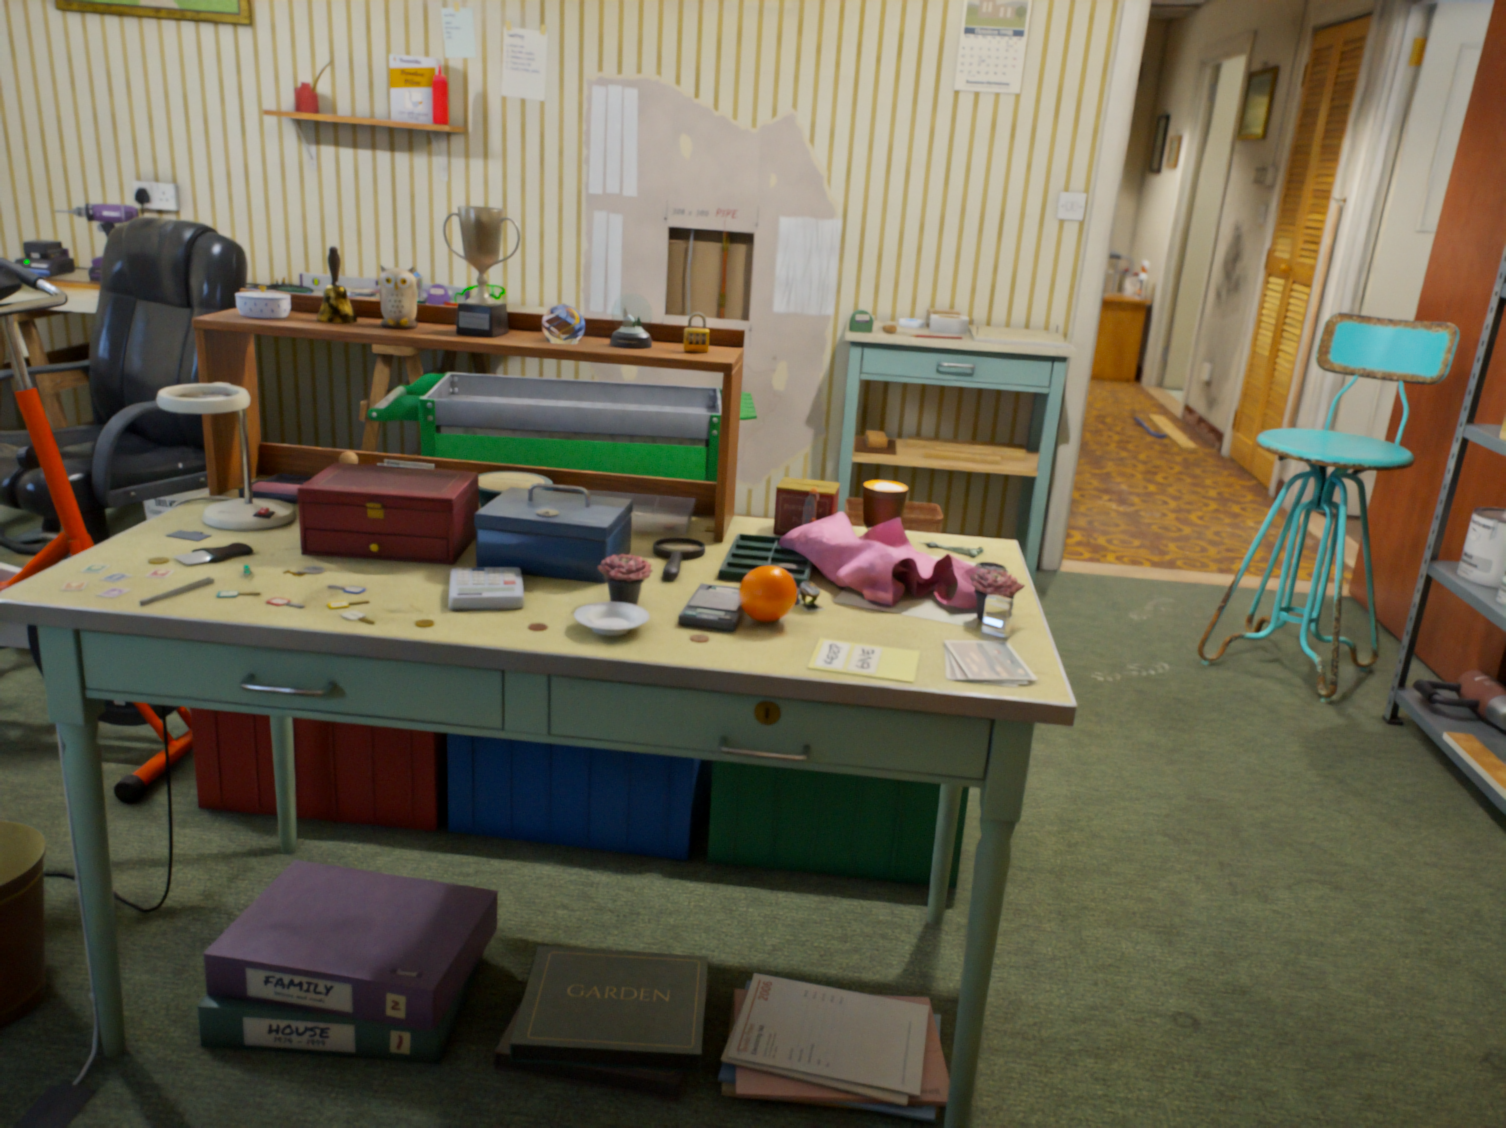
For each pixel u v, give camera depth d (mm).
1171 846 2682
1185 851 2666
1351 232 5120
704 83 4090
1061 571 4461
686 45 4060
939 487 4436
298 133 4277
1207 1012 2161
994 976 2214
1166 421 7206
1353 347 3672
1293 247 5786
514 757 2472
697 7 4022
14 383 4672
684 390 3202
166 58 4245
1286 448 3406
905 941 2294
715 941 2258
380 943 1958
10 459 2984
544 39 4099
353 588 1735
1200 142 7936
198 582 1705
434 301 4190
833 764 1625
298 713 1680
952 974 2211
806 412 4399
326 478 1886
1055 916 2403
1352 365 3675
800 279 4256
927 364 3934
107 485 2965
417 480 1908
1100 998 2176
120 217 4092
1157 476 5958
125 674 1688
